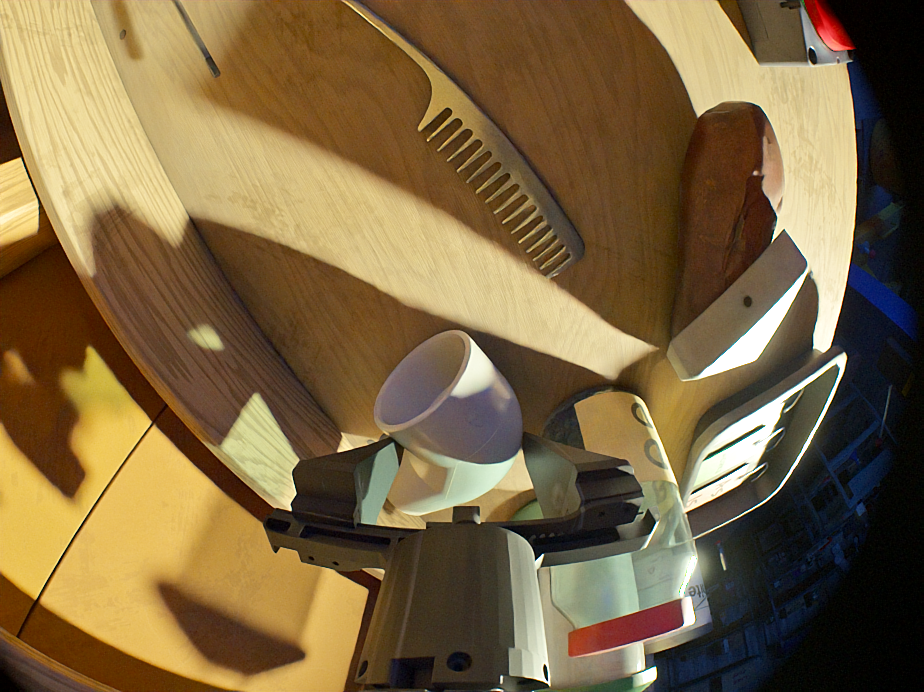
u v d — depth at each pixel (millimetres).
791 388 136
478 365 169
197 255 200
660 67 109
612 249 166
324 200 184
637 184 145
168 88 157
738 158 83
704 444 180
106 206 140
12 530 83
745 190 85
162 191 182
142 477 197
